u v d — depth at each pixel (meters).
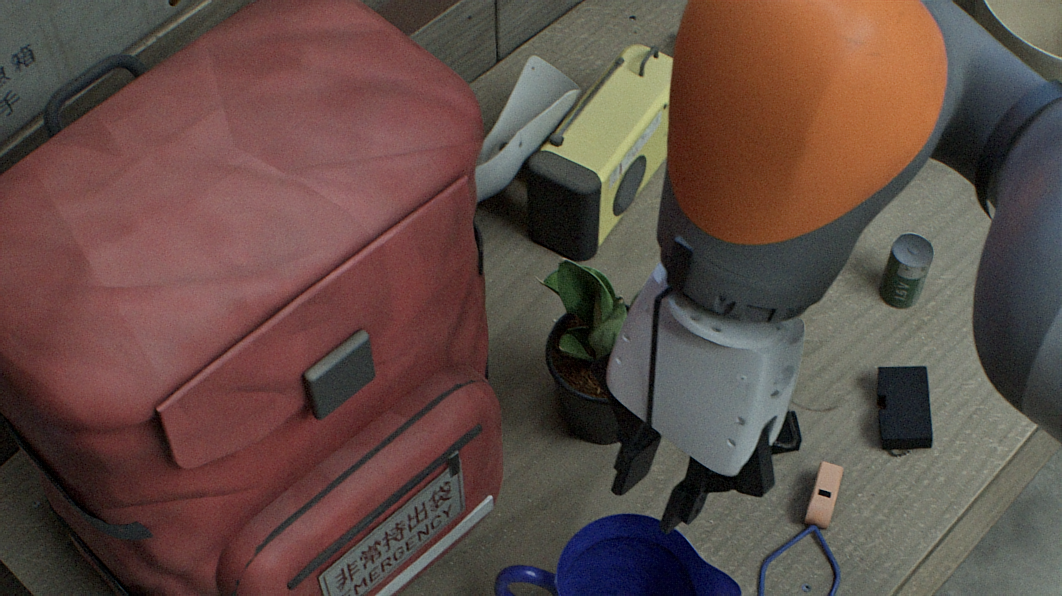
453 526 1.047
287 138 0.786
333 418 0.897
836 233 0.723
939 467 1.174
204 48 0.823
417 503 0.974
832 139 0.659
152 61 0.995
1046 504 2.080
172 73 0.813
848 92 0.640
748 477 0.881
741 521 1.148
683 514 0.931
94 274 0.745
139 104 0.800
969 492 1.166
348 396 0.857
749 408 0.830
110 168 0.776
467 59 1.309
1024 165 0.657
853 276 1.248
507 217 1.261
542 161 1.169
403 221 0.791
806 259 0.736
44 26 0.880
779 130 0.661
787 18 0.631
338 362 0.822
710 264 0.750
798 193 0.689
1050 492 2.089
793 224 0.710
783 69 0.641
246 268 0.758
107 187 0.769
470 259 0.897
